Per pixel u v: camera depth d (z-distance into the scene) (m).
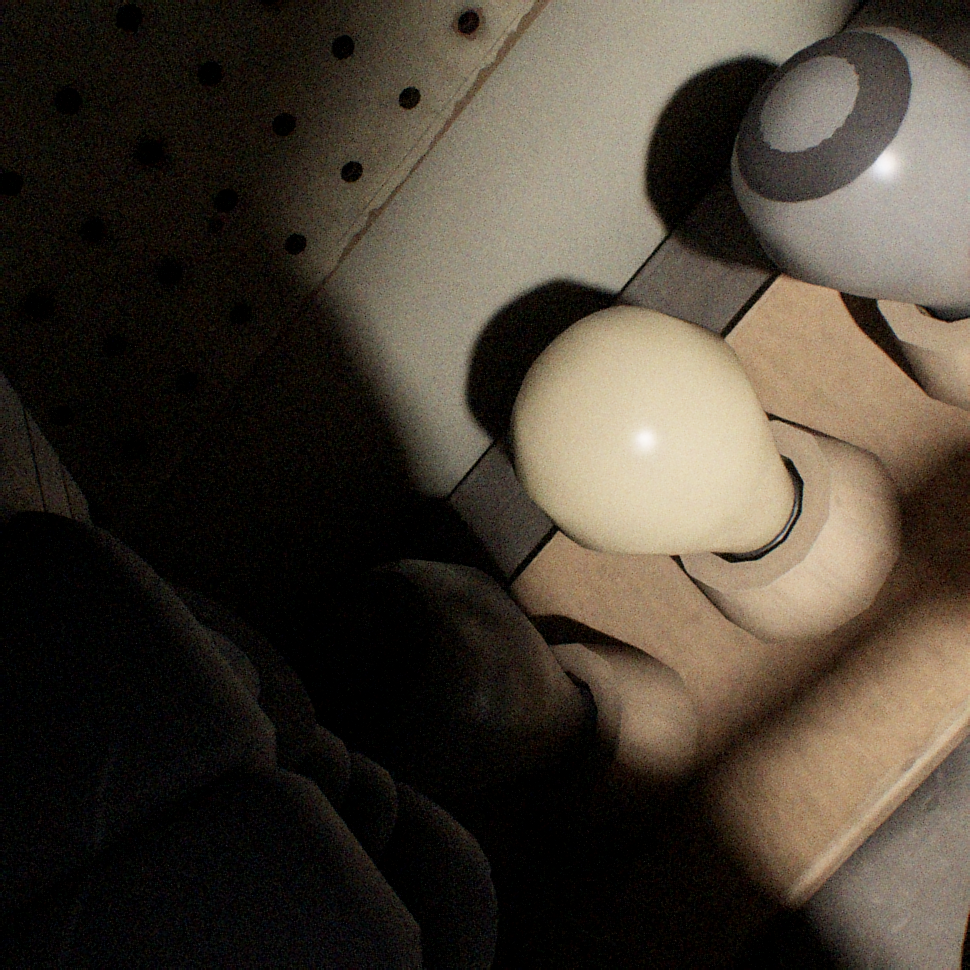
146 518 0.478
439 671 0.349
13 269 0.394
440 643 0.351
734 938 0.382
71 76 0.372
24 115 0.372
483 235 0.473
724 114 0.487
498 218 0.472
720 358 0.345
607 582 0.451
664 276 0.492
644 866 0.407
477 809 0.452
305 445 0.489
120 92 0.380
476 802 0.453
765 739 0.397
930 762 0.367
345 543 0.521
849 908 0.373
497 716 0.355
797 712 0.393
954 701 0.367
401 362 0.487
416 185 0.452
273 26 0.387
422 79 0.414
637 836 0.409
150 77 0.381
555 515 0.351
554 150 0.467
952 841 0.362
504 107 0.450
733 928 0.383
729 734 0.404
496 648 0.357
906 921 0.362
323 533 0.514
